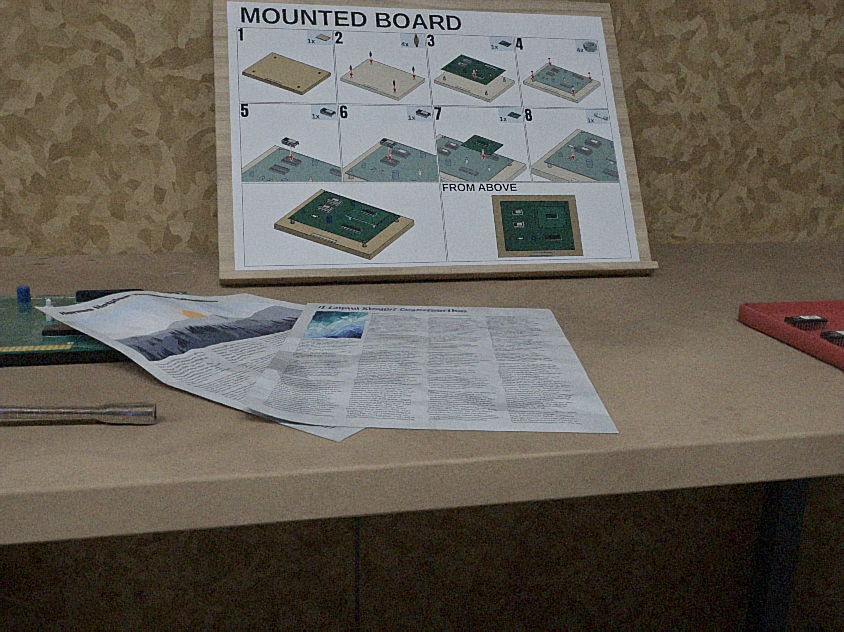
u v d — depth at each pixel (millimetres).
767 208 1103
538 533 1162
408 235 833
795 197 1107
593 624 1224
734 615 1276
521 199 868
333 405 496
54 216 922
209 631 1097
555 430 467
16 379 532
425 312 713
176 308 633
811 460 478
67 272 840
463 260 837
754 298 790
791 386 549
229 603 1093
